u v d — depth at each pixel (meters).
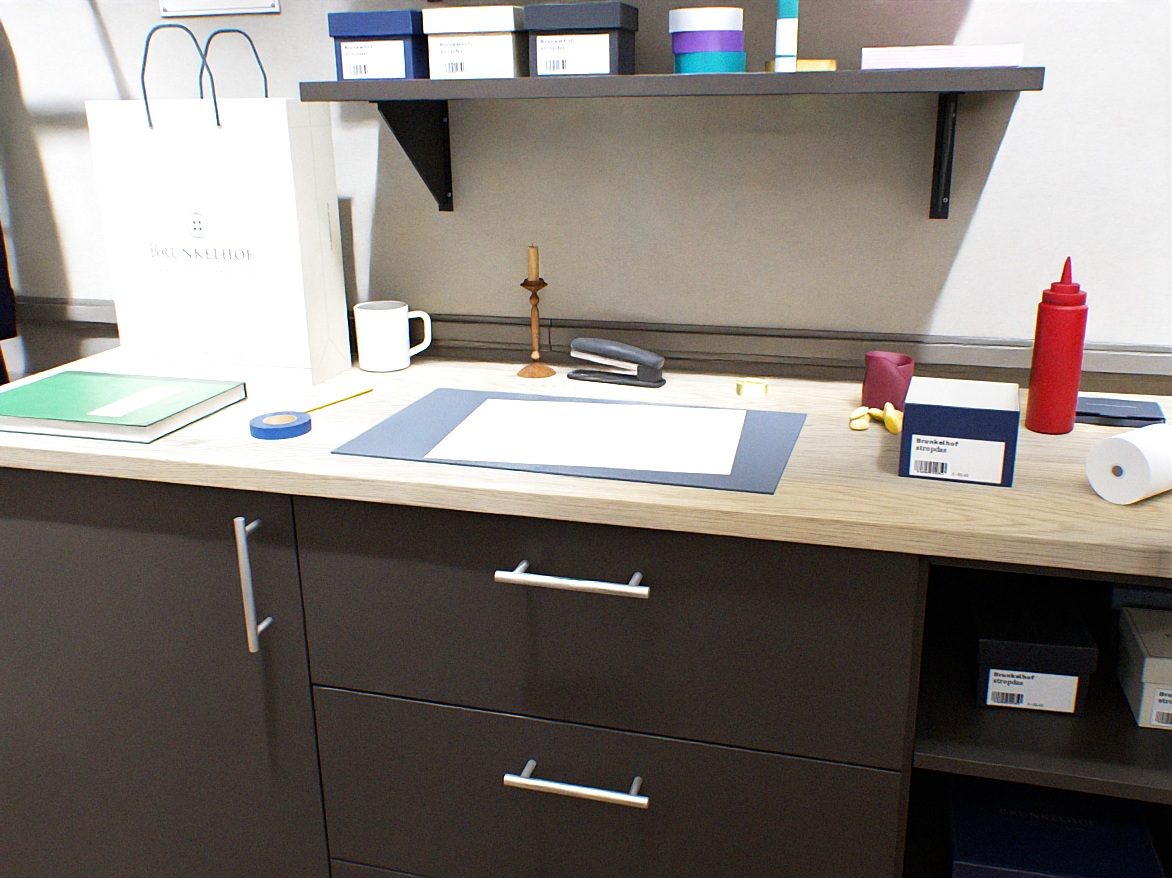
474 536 1.206
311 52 1.654
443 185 1.645
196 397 1.438
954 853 1.246
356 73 1.449
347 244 1.732
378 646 1.288
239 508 1.286
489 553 1.207
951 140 1.436
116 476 1.298
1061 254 1.442
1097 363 1.451
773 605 1.129
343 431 1.363
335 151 1.691
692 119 1.525
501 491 1.157
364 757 1.344
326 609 1.294
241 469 1.244
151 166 1.539
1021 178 1.429
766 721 1.172
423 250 1.698
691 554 1.139
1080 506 1.081
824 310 1.551
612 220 1.600
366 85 1.381
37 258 1.909
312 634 1.311
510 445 1.287
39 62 1.792
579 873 1.303
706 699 1.184
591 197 1.598
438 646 1.264
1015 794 1.347
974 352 1.491
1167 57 1.343
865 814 1.171
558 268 1.645
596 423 1.366
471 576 1.223
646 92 1.286
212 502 1.294
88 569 1.381
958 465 1.146
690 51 1.315
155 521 1.327
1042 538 1.011
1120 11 1.343
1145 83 1.358
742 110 1.503
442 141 1.630
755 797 1.203
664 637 1.177
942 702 1.240
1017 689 1.215
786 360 1.576
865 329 1.543
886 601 1.093
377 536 1.243
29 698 1.480
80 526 1.363
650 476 1.177
